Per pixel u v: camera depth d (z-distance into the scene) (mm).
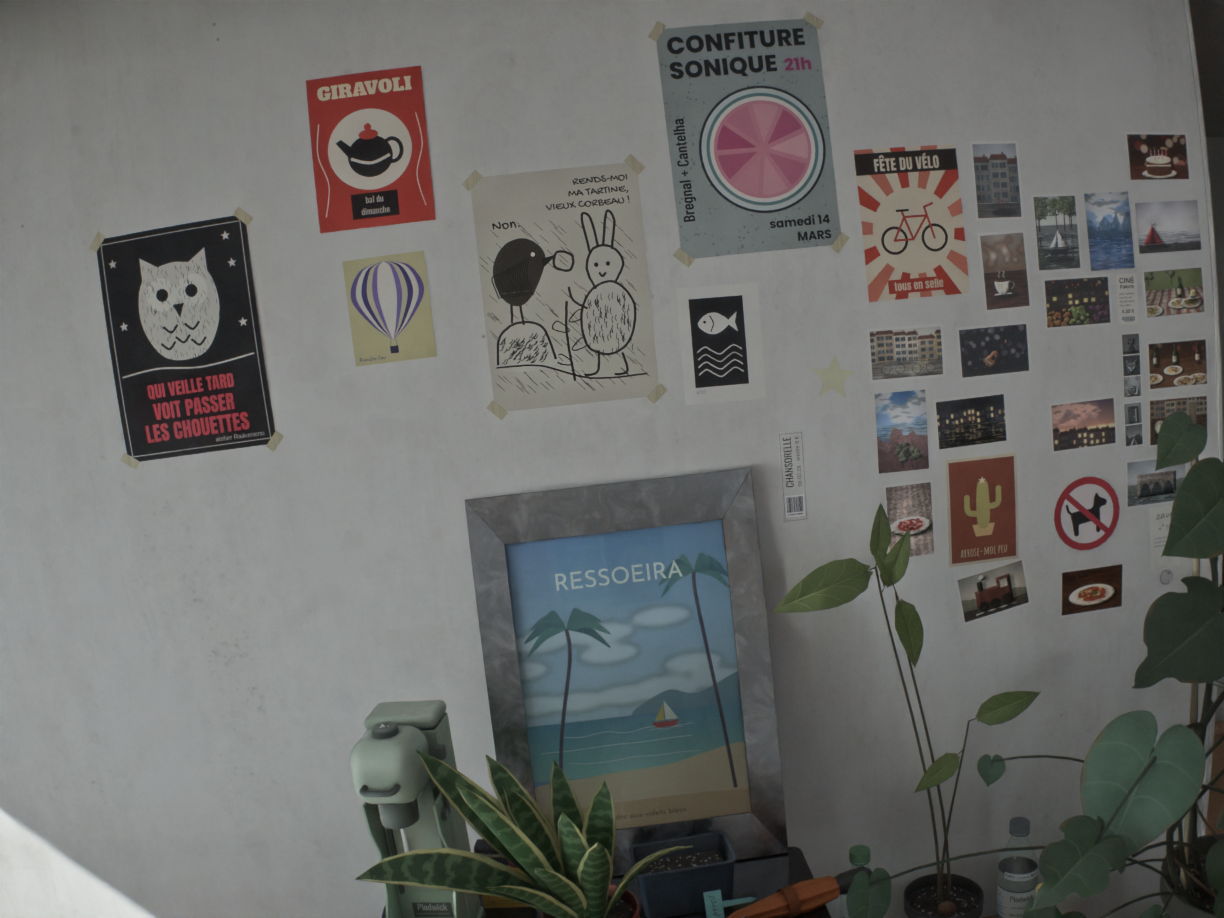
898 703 1827
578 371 1708
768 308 1709
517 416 1715
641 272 1688
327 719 1777
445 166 1648
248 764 1783
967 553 1790
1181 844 1361
